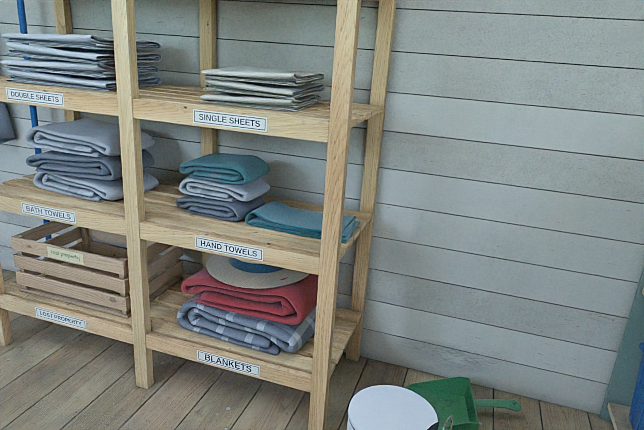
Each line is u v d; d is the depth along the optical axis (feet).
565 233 4.882
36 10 6.022
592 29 4.329
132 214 4.623
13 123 6.641
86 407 4.929
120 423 4.757
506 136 4.794
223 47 5.421
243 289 4.773
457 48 4.704
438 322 5.571
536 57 4.523
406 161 5.162
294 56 5.208
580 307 5.042
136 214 4.609
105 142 4.953
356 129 5.228
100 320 5.207
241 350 4.866
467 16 4.600
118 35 4.131
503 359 5.459
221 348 4.901
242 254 4.389
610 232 4.753
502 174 4.905
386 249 5.512
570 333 5.149
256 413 4.999
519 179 4.870
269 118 3.944
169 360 5.708
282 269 4.978
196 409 4.997
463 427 4.741
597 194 4.693
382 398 4.003
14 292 5.621
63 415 4.806
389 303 5.704
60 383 5.230
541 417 5.232
